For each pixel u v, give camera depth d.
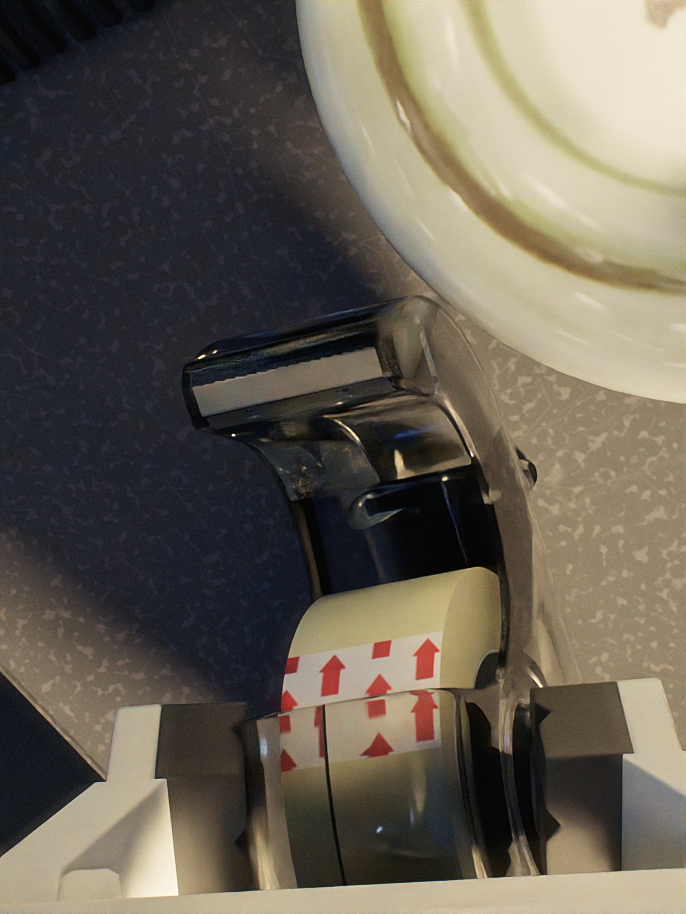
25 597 0.306
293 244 0.278
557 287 0.254
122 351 0.289
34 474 0.299
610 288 0.254
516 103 0.255
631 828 0.226
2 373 0.295
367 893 0.191
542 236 0.256
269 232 0.279
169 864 0.228
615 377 0.249
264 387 0.235
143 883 0.223
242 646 0.300
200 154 0.277
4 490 0.301
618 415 0.275
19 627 0.308
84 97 0.279
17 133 0.283
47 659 0.309
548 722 0.231
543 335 0.249
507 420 0.279
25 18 0.272
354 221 0.275
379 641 0.240
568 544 0.282
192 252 0.282
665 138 0.253
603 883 0.191
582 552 0.282
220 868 0.230
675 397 0.248
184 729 0.233
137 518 0.297
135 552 0.299
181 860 0.229
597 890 0.189
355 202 0.274
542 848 0.235
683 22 0.248
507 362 0.276
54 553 0.302
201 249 0.282
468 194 0.255
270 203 0.277
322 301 0.280
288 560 0.294
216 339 0.285
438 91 0.254
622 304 0.253
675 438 0.274
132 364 0.290
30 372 0.294
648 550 0.280
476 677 0.264
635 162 0.255
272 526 0.292
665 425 0.274
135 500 0.296
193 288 0.284
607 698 0.234
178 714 0.236
